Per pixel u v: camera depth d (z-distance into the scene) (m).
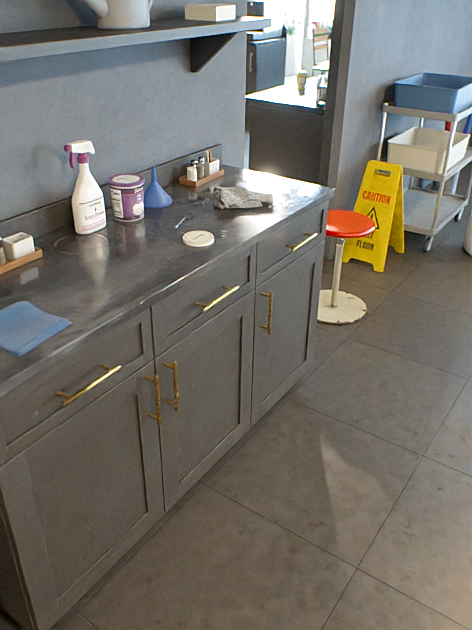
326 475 2.178
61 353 1.269
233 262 1.778
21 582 1.443
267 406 2.326
